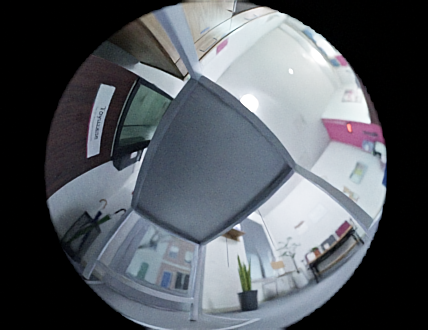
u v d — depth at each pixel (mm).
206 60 977
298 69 1604
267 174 628
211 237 856
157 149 566
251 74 1909
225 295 793
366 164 850
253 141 546
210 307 564
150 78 587
